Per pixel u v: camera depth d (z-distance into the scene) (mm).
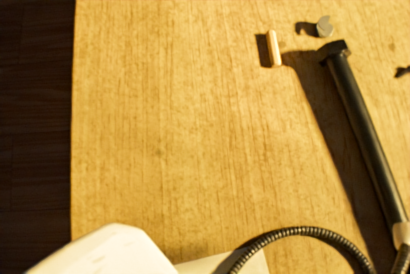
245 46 368
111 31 371
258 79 359
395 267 203
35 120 1138
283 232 317
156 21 374
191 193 332
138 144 342
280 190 333
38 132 1129
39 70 1180
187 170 337
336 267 316
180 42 368
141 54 365
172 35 370
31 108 1148
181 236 322
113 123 347
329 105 353
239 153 341
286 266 316
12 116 1141
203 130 346
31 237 1050
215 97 354
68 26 1221
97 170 336
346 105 336
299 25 374
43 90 1163
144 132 345
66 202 1077
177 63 362
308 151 342
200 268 315
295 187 334
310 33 372
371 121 330
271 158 340
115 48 366
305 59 365
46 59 1190
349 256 318
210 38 369
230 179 335
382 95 356
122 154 340
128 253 172
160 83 357
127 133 345
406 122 350
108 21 374
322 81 359
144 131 345
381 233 323
